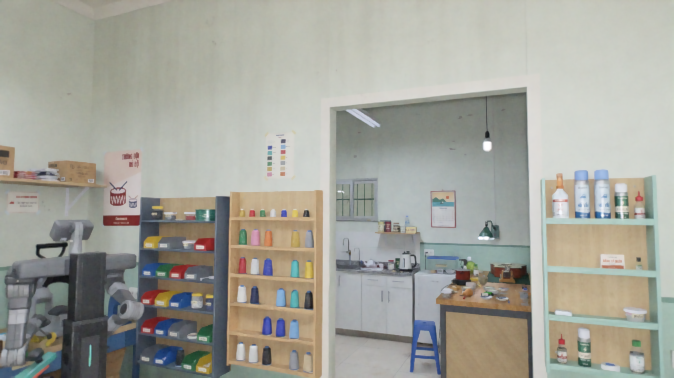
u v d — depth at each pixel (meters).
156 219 2.919
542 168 2.094
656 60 1.934
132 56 3.273
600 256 1.907
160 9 3.184
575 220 1.904
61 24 3.211
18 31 2.930
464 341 3.382
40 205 3.043
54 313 2.624
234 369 2.738
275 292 2.641
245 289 2.690
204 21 3.007
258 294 2.657
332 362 2.535
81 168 3.062
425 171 5.526
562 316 1.902
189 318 2.896
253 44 2.828
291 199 2.635
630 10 1.985
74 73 3.298
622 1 2.000
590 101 2.029
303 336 2.548
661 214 1.893
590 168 2.013
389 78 2.437
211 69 2.957
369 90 2.481
